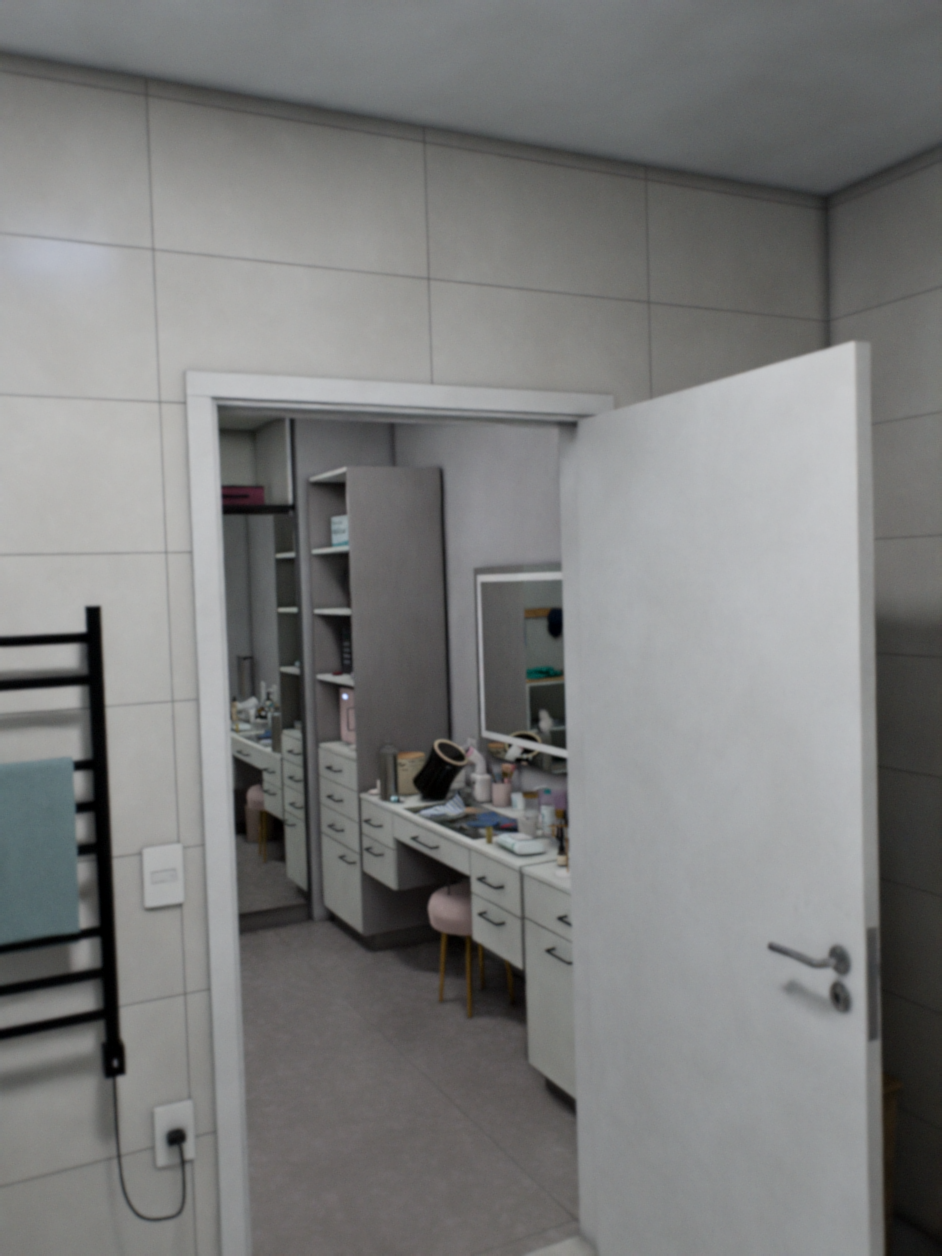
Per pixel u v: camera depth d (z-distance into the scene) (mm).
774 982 2041
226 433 5912
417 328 2413
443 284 2439
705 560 2173
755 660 2048
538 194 2544
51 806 2006
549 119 2394
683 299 2740
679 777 2288
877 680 2864
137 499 2151
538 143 2525
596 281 2622
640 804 2428
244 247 2235
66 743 2102
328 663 5520
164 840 2190
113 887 2069
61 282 2077
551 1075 3528
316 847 5555
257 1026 4263
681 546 2244
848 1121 1880
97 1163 2147
